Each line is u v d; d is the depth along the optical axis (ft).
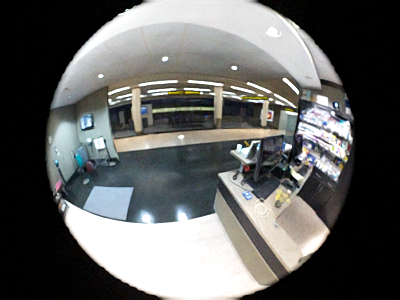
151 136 18.748
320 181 2.388
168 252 2.288
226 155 11.299
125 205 4.221
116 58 2.384
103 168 7.248
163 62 5.183
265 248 1.003
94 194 3.798
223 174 3.549
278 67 3.720
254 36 1.343
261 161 2.066
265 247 1.021
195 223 4.015
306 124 4.116
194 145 14.164
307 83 2.467
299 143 3.170
